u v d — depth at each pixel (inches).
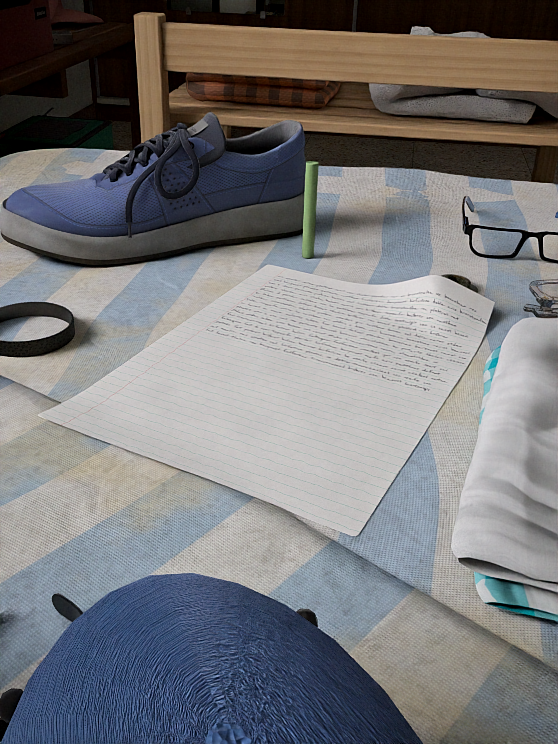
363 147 117.62
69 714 7.88
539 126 45.10
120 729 7.48
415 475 17.85
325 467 17.97
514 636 13.95
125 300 25.36
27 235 27.02
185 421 19.43
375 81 41.84
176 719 7.47
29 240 27.04
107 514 16.29
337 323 24.30
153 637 8.55
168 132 28.67
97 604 9.98
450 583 15.00
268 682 7.94
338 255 29.20
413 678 13.04
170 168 27.93
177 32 42.25
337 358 22.39
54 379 21.02
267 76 42.60
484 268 28.49
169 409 19.87
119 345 22.75
